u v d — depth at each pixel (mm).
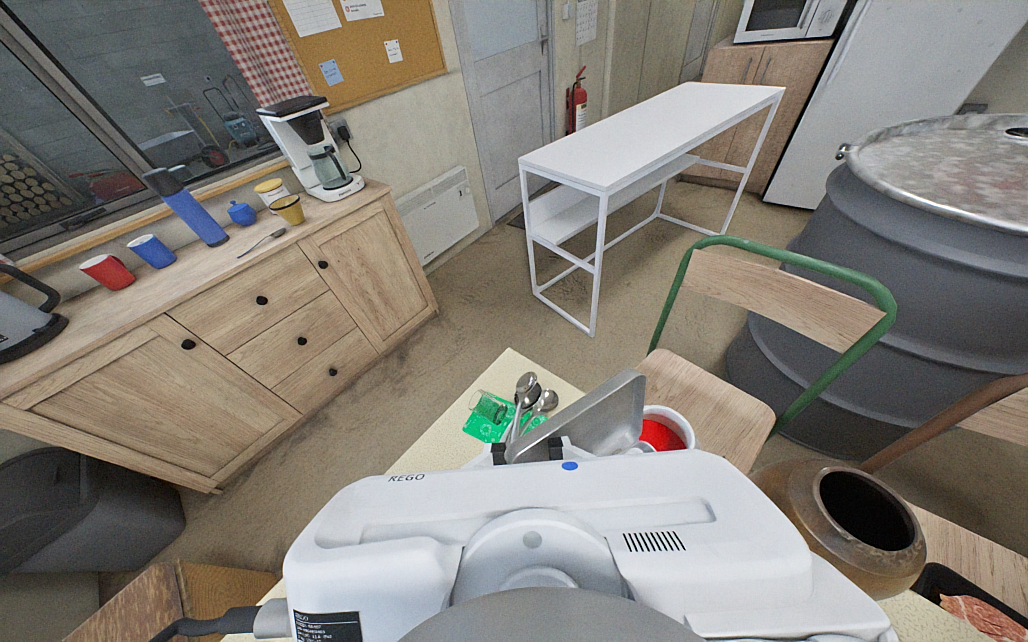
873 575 222
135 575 1172
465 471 165
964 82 1364
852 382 877
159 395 1033
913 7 1335
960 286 629
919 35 1365
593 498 133
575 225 1518
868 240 727
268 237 1144
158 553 1209
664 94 1605
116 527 1061
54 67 892
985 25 1258
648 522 119
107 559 1083
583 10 2284
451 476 161
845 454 1059
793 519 253
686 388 860
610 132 1355
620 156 1169
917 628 337
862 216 724
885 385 827
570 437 226
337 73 1346
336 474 1317
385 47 1440
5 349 843
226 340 1105
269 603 114
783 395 1072
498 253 2247
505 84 2082
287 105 1106
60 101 937
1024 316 600
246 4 1067
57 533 941
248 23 1100
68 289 1052
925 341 716
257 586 991
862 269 752
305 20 1205
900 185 705
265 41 1137
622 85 3091
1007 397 455
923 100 1458
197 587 819
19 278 862
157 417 1053
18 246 978
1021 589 526
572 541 104
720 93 1479
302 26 1205
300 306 1248
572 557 104
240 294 1081
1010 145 744
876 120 1583
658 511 124
